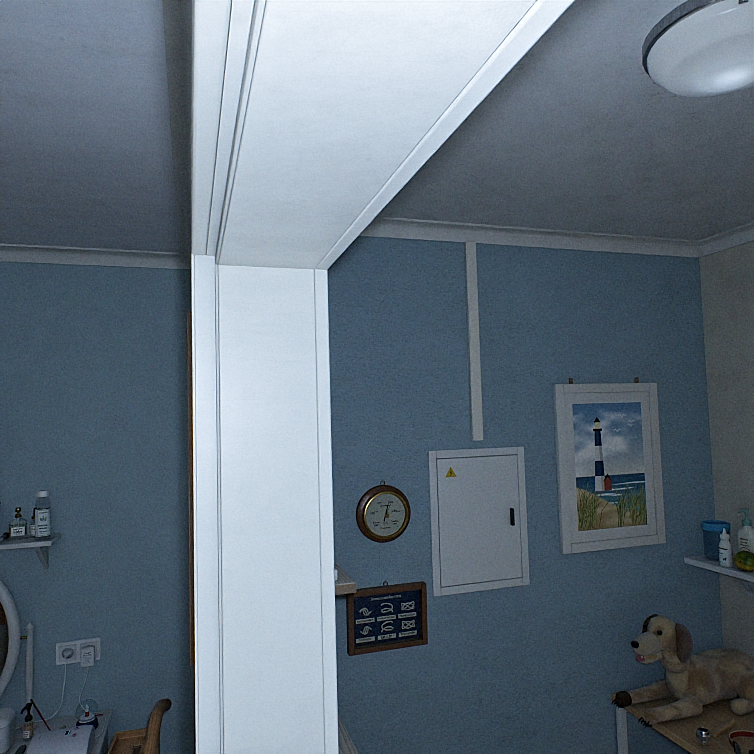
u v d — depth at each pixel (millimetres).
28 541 2085
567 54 1126
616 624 2249
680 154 1588
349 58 285
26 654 2111
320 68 293
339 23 259
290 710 654
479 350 2137
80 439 2284
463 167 1633
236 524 650
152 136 1404
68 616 2231
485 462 2124
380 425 2026
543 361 2232
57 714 2199
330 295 2005
